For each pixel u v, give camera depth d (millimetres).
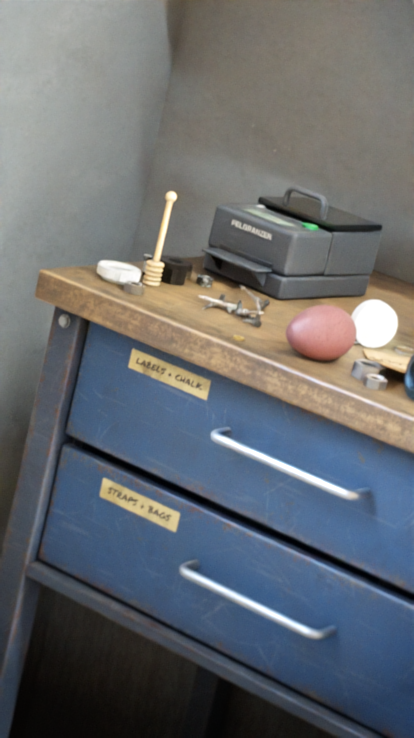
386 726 1894
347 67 2537
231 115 2647
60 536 2129
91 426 2099
